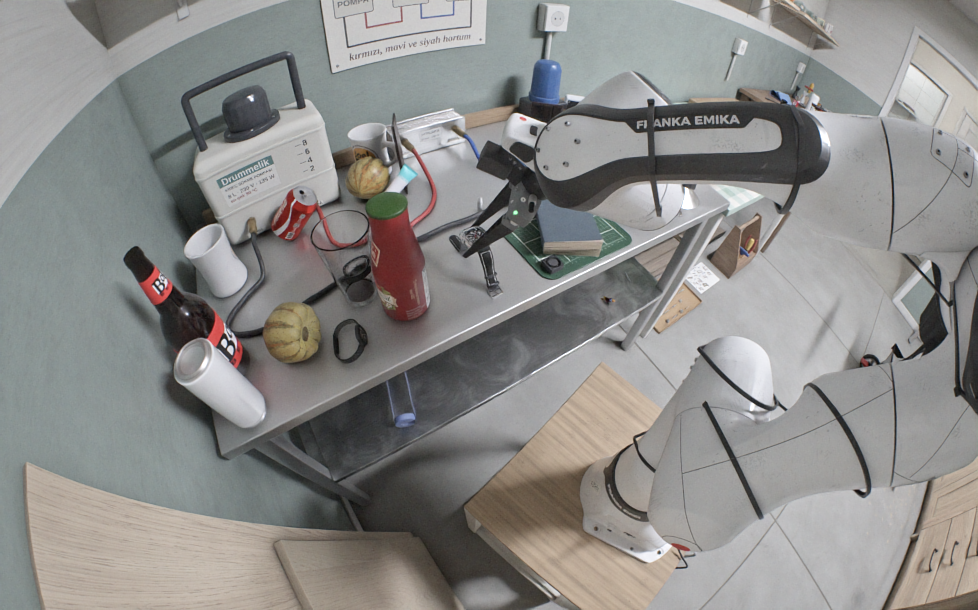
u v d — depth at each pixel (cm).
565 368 146.6
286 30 53.9
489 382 98.2
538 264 66.9
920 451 13.3
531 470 64.7
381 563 66.8
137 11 28.5
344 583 47.5
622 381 75.1
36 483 10.7
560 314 111.2
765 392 31.8
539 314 110.9
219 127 61.5
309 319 52.3
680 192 33.8
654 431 43.4
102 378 25.8
